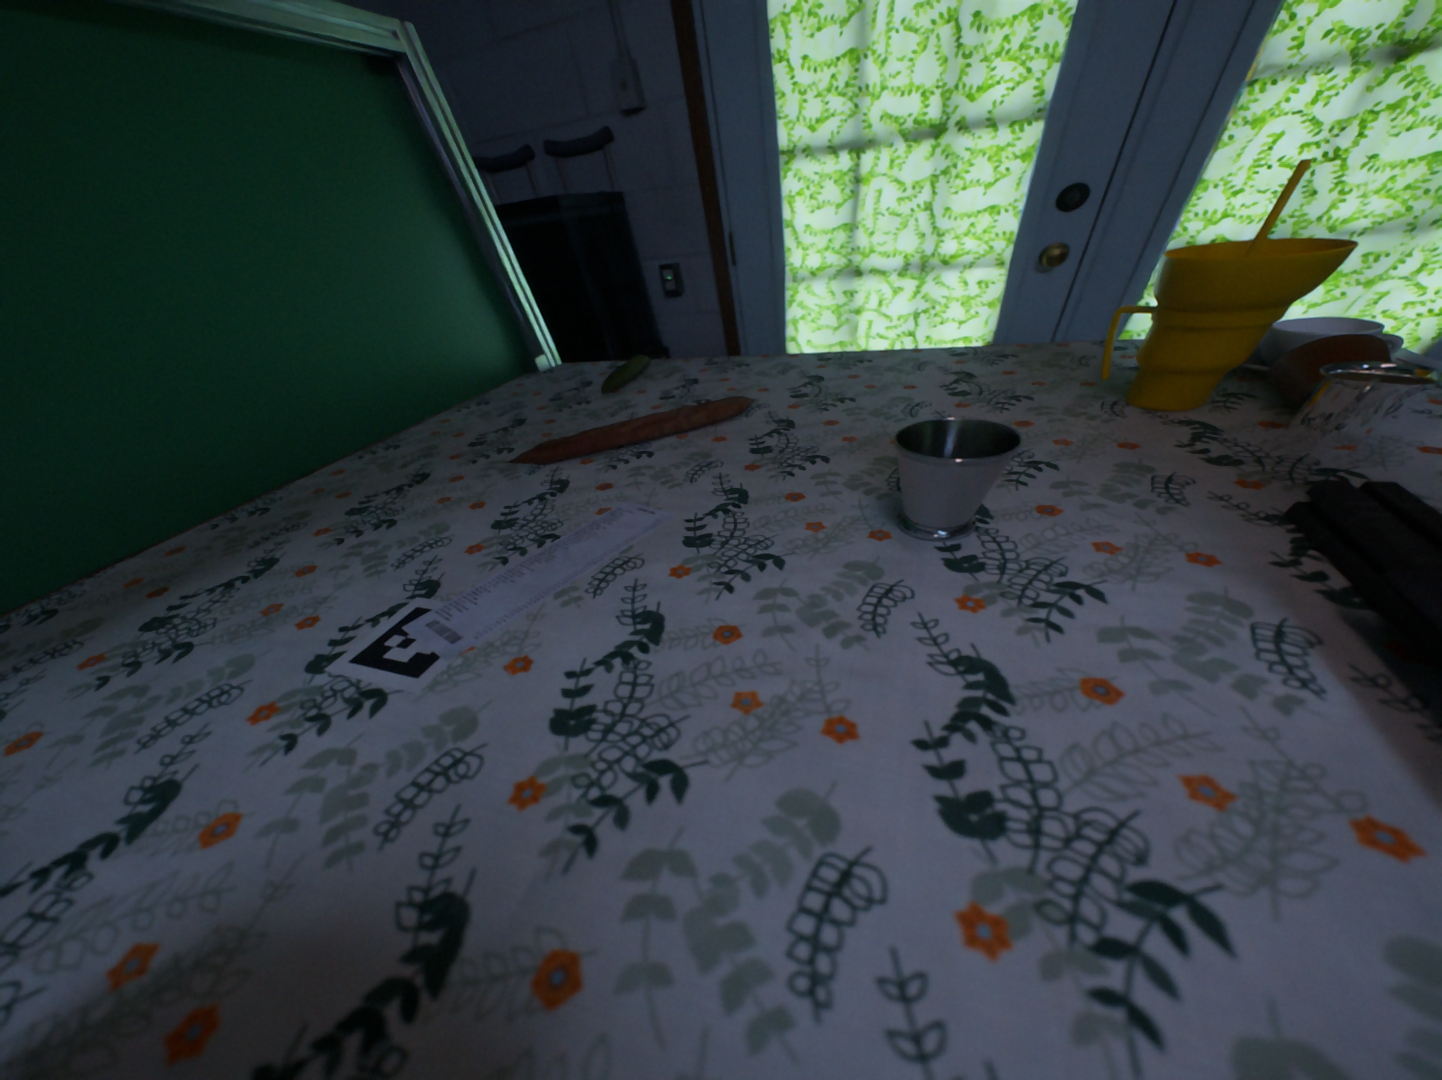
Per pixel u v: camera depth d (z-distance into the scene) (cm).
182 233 54.0
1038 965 17.6
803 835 22.2
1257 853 19.6
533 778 26.1
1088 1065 15.6
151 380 53.5
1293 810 20.7
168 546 54.8
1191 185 106.7
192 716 32.8
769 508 46.2
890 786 23.5
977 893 19.6
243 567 48.8
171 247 53.4
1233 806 21.1
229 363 59.3
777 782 24.3
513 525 49.4
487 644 35.2
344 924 21.4
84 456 49.9
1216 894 18.7
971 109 107.4
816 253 139.3
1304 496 38.1
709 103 122.0
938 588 34.5
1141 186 109.9
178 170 53.0
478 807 25.1
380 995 19.2
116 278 50.1
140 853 25.2
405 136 74.2
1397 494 31.6
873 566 37.3
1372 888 18.3
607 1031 17.5
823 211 130.7
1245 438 46.5
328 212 66.4
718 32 112.0
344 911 21.8
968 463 31.5
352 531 52.5
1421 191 96.7
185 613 43.2
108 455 51.4
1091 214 116.1
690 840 22.5
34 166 44.7
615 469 57.7
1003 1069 15.7
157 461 54.8
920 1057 16.1
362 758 28.4
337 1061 17.7
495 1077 16.9
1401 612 27.1
